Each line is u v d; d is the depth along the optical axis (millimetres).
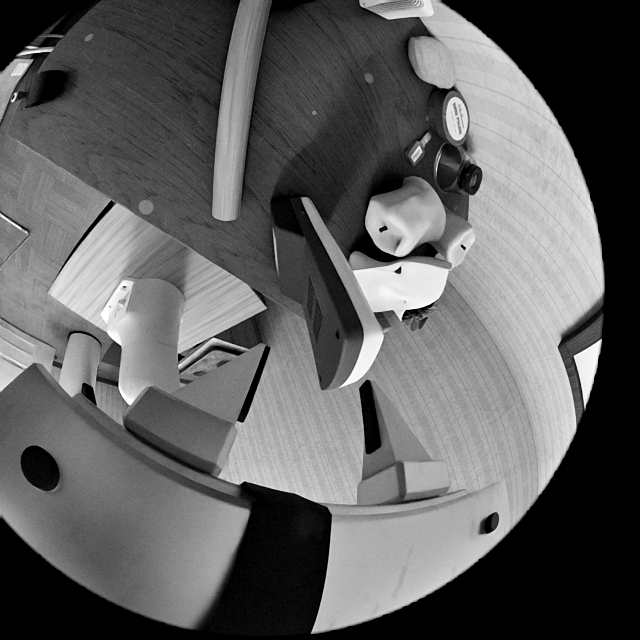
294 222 158
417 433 423
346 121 137
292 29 67
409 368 534
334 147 156
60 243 770
